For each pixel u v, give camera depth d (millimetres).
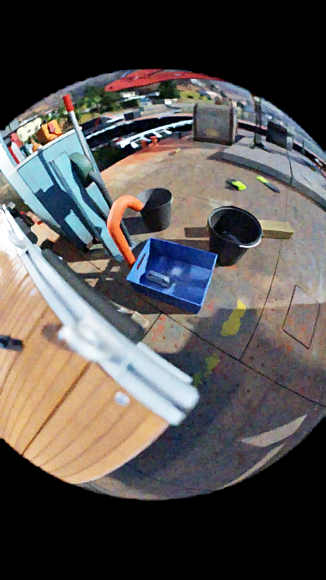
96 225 763
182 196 1242
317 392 390
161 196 1003
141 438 137
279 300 719
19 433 128
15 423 143
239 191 1181
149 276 881
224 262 835
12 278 315
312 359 512
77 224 904
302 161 1390
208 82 36880
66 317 232
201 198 1191
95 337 193
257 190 1164
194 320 775
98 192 895
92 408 163
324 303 620
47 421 165
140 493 268
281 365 568
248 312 734
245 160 1350
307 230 875
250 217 699
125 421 151
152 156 1855
